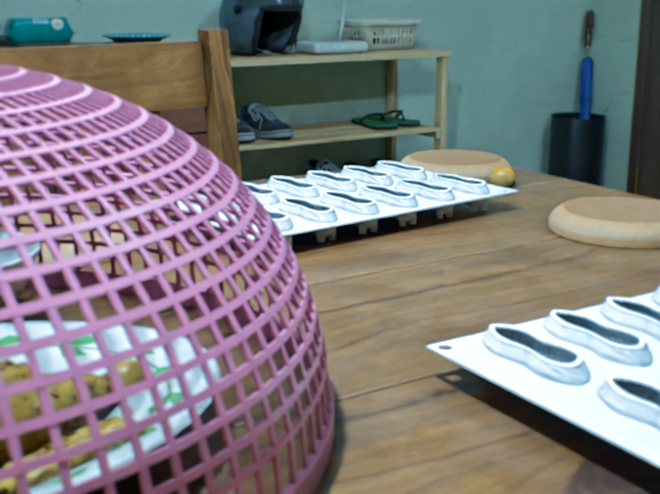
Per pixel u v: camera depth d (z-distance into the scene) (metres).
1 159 0.343
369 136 2.927
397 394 0.510
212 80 1.281
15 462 0.288
